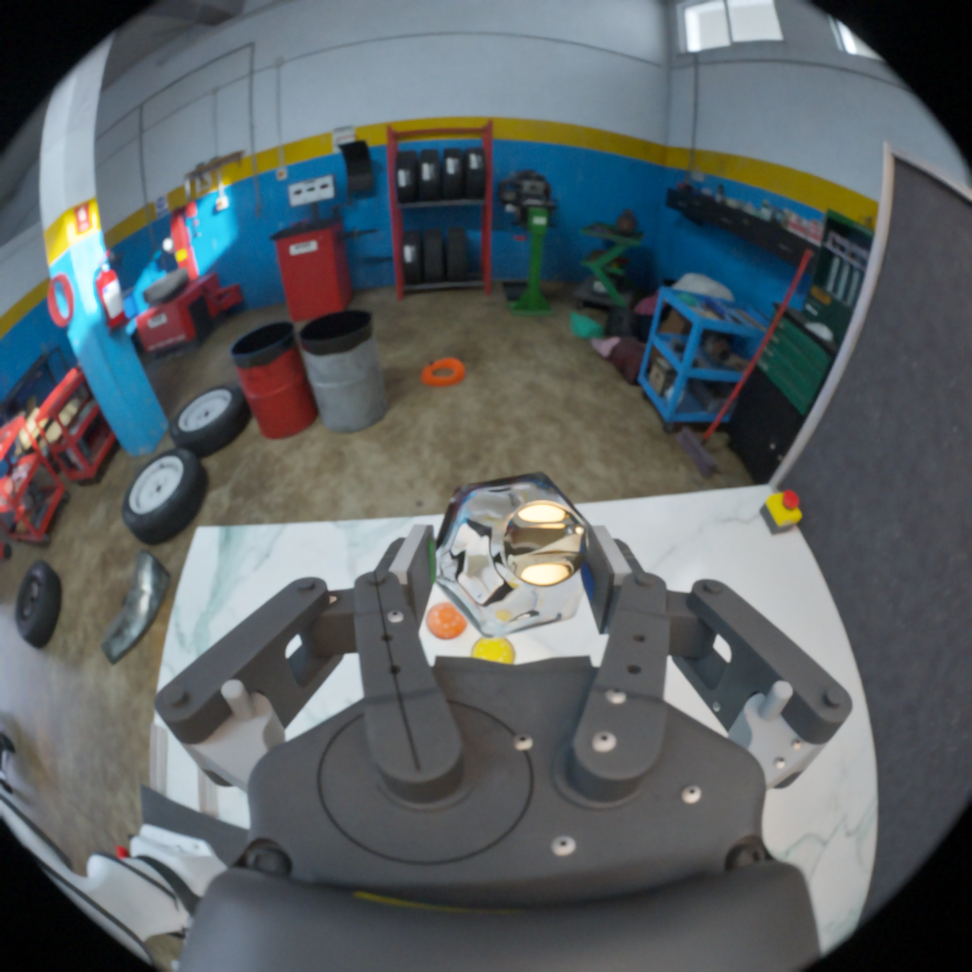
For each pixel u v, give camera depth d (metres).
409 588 0.103
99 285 1.038
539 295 2.971
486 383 2.270
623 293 3.158
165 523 1.376
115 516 1.519
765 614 0.514
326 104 1.953
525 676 0.064
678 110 1.942
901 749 0.182
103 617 1.093
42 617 0.844
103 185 1.465
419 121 2.296
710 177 2.065
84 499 1.592
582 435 1.957
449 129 2.341
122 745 0.713
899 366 0.311
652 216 3.118
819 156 0.862
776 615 0.510
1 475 1.409
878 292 0.308
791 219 1.265
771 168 1.356
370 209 2.955
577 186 2.912
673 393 1.766
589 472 1.777
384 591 0.090
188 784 0.301
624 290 3.230
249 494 1.663
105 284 1.068
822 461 0.556
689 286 2.043
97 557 1.314
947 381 0.199
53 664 0.796
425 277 3.147
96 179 1.316
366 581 0.094
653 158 2.579
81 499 1.590
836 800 0.226
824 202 1.066
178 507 1.422
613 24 1.247
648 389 2.039
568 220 3.209
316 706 0.435
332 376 1.696
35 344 1.773
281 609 0.079
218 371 2.548
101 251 1.003
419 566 0.112
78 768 0.488
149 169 1.713
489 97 2.139
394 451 1.863
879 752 0.240
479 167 2.349
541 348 2.596
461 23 1.375
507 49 1.673
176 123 1.422
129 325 3.100
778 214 1.446
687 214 2.247
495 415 2.057
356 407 1.865
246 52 1.054
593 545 0.119
